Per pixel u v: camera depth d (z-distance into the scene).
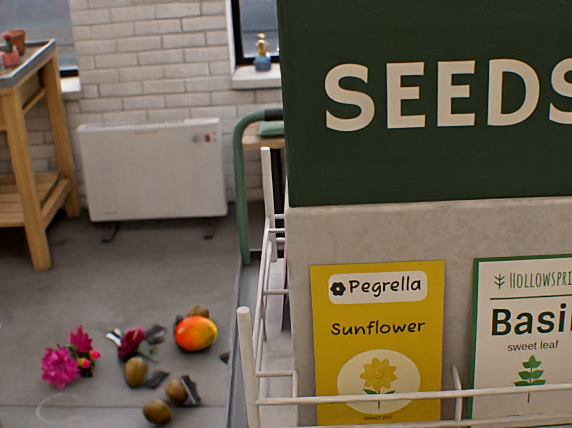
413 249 0.484
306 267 0.491
